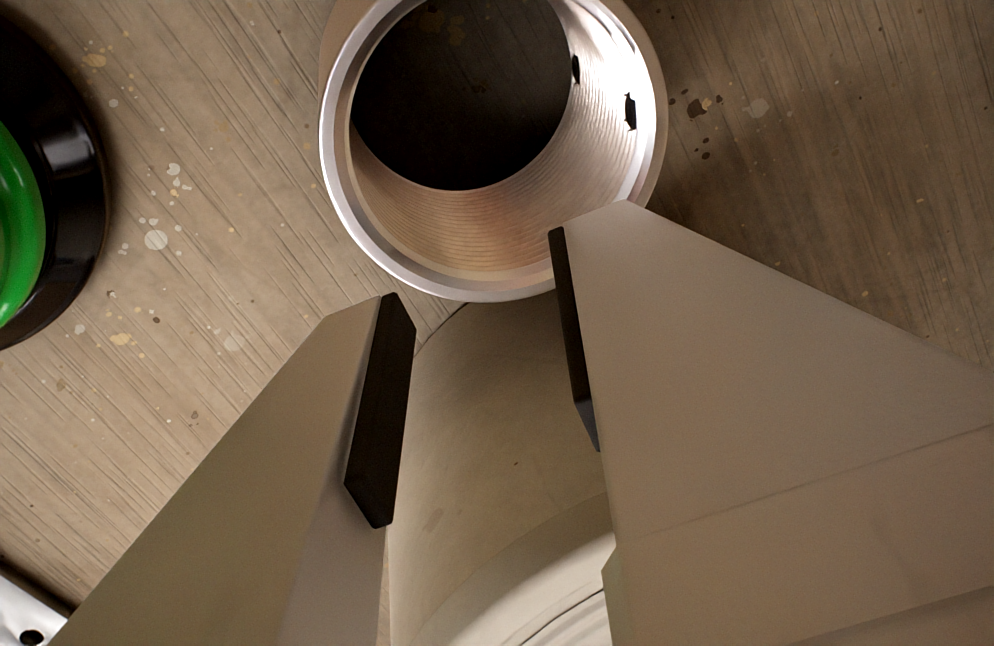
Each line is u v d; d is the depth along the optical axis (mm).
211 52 168
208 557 66
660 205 199
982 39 195
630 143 145
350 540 70
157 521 75
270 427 82
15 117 154
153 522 75
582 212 154
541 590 114
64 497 205
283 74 172
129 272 184
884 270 217
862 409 51
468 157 186
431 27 173
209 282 188
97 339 190
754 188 201
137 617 63
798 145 198
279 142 178
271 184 181
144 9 163
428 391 184
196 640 58
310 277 192
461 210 176
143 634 61
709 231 204
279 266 190
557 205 164
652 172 143
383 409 82
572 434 141
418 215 166
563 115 182
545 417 148
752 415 55
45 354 189
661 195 198
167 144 174
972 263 221
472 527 138
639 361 65
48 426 197
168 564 68
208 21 166
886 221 211
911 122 201
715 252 75
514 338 175
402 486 173
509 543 128
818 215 207
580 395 69
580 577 114
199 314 191
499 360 171
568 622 120
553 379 157
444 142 184
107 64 166
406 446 180
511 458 144
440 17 173
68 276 172
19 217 152
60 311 178
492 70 179
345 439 76
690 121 191
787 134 197
